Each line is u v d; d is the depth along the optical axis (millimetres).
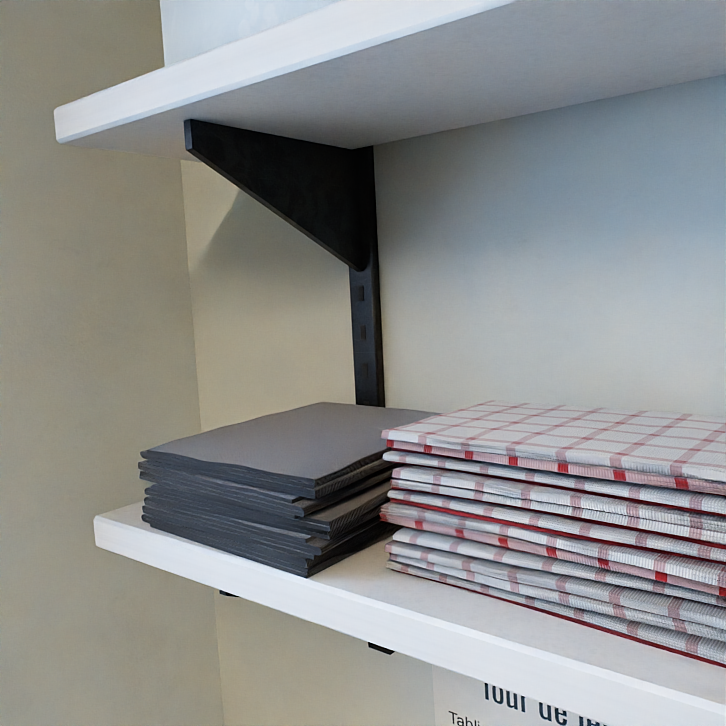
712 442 400
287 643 865
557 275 595
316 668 838
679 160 525
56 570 767
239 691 936
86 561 795
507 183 613
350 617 449
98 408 800
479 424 472
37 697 754
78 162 772
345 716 818
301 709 864
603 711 349
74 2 762
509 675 380
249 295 831
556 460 388
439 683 724
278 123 563
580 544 385
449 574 439
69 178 764
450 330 666
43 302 746
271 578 492
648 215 544
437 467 453
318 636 829
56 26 747
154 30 843
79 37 768
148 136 586
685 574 347
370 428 597
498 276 629
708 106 509
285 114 534
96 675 809
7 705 729
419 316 686
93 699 807
